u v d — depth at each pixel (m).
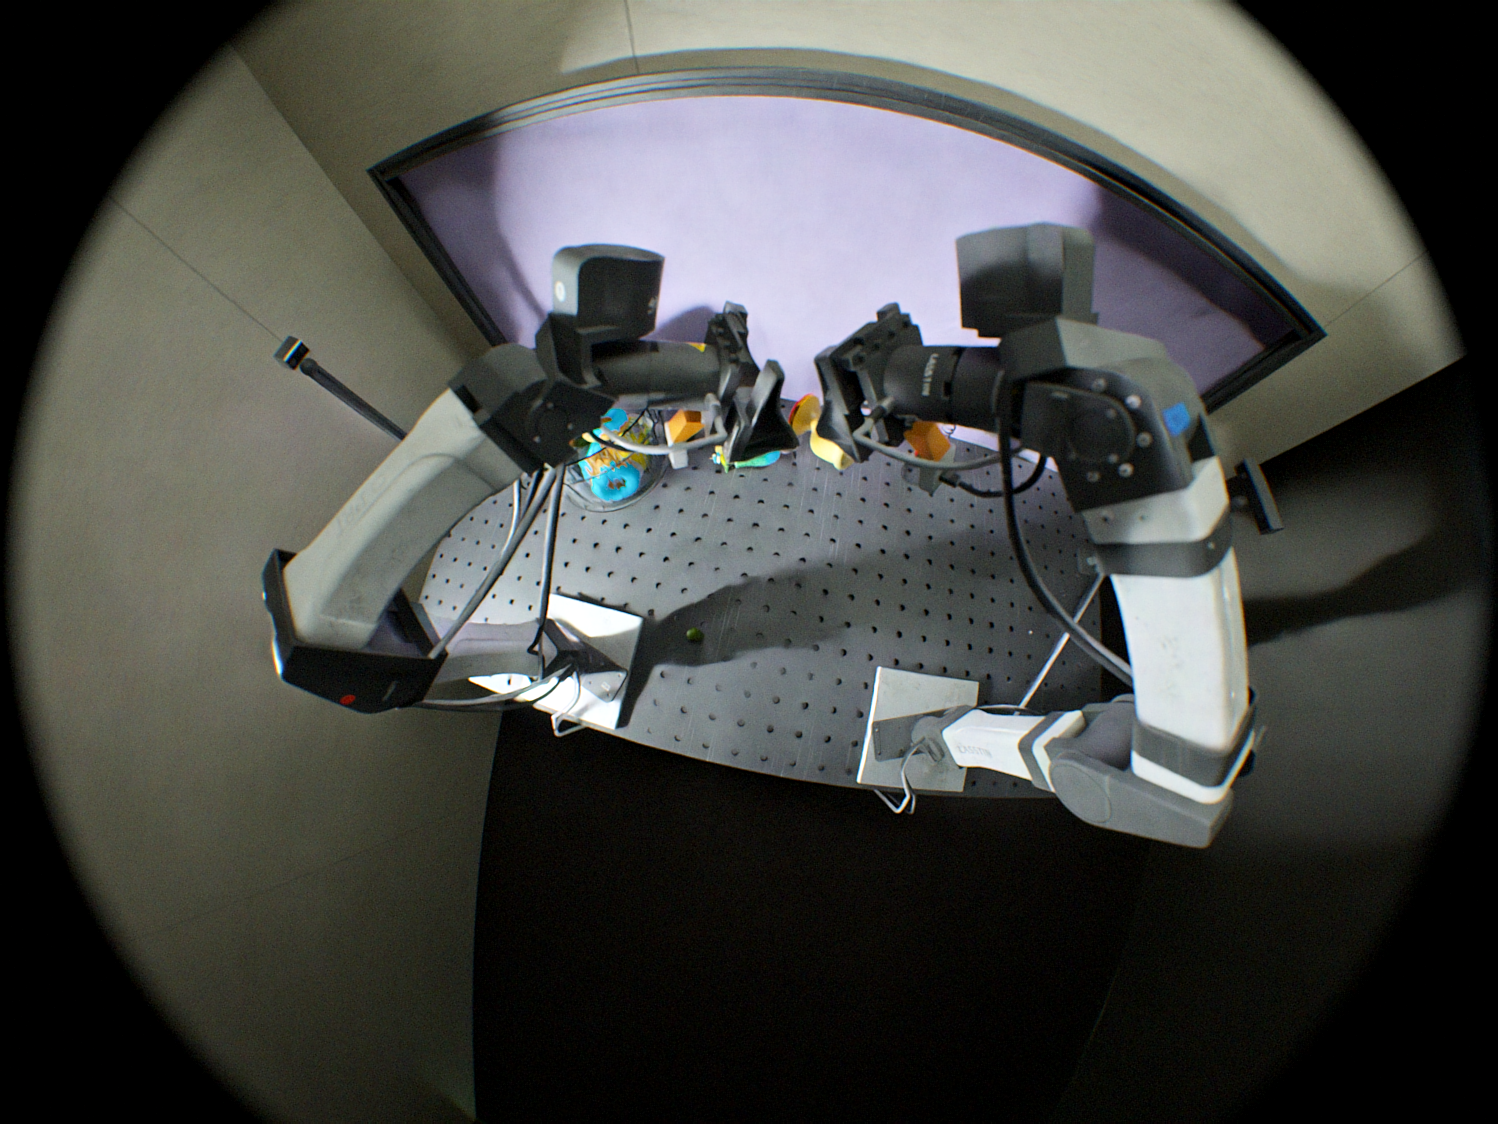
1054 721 0.236
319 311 0.343
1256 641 0.742
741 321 0.240
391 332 0.514
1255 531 0.792
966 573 0.612
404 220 0.311
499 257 0.439
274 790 0.341
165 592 0.184
